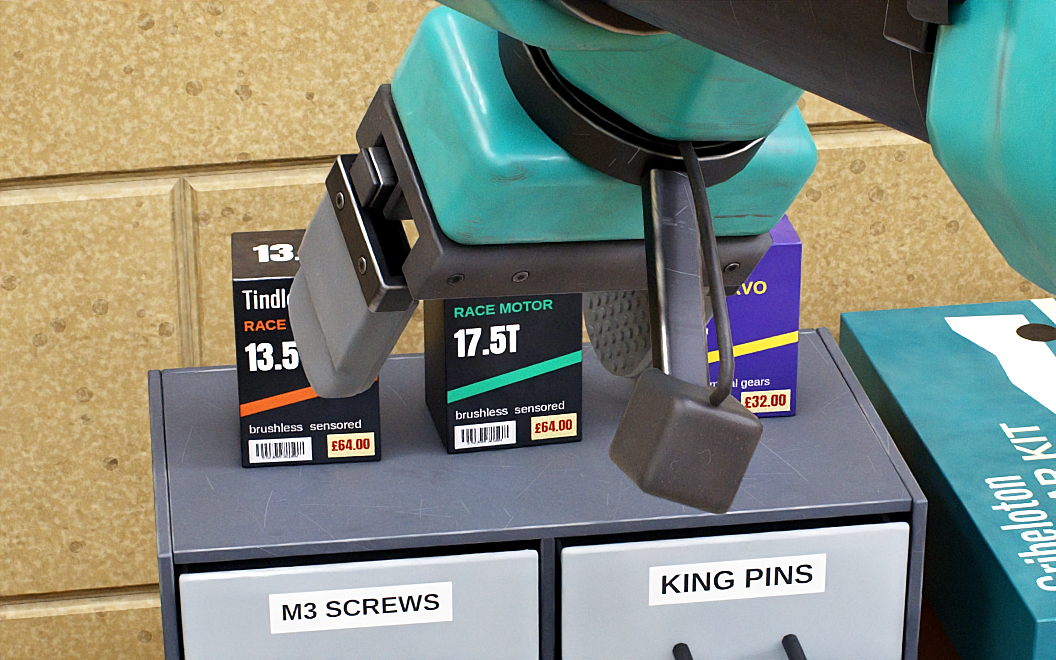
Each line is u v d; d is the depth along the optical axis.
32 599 1.452
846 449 1.162
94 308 1.387
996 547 1.151
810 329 1.270
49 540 1.435
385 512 1.112
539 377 1.152
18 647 1.456
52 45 1.328
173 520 1.105
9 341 1.386
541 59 0.665
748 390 1.182
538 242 0.692
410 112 0.690
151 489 1.434
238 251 1.137
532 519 1.107
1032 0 0.381
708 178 0.676
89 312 1.388
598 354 0.791
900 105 0.442
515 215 0.676
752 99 0.650
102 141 1.353
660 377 0.641
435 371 1.166
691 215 0.662
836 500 1.121
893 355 1.320
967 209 1.455
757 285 1.162
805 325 1.465
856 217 1.445
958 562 1.197
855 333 1.343
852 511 1.121
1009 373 1.303
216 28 1.341
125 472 1.427
